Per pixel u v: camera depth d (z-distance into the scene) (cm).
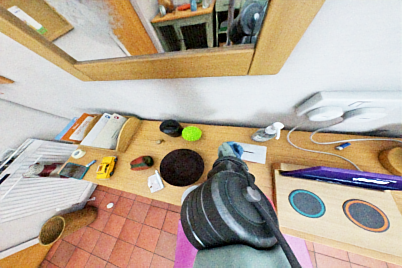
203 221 9.2
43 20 17.3
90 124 56.1
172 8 13.6
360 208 28.6
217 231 8.2
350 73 19.2
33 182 76.2
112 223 105.4
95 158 53.5
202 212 9.5
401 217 26.8
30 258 92.3
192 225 10.1
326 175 26.1
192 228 10.2
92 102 50.6
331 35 14.5
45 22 17.6
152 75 24.4
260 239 7.4
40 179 78.7
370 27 13.3
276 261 6.9
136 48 19.7
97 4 14.3
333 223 28.2
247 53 16.6
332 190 31.4
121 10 14.6
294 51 17.1
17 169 69.3
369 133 39.1
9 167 66.3
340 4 11.9
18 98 61.4
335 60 17.5
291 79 22.2
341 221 28.2
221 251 7.7
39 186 78.7
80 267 93.3
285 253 6.8
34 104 68.4
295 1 10.9
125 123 51.0
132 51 20.4
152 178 42.9
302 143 40.6
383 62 16.7
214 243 8.7
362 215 27.9
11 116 71.1
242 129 47.6
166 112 49.0
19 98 61.1
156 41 17.9
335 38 14.8
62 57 23.6
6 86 47.5
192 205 11.0
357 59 16.9
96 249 97.6
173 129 43.6
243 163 18.0
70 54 23.3
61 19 16.8
